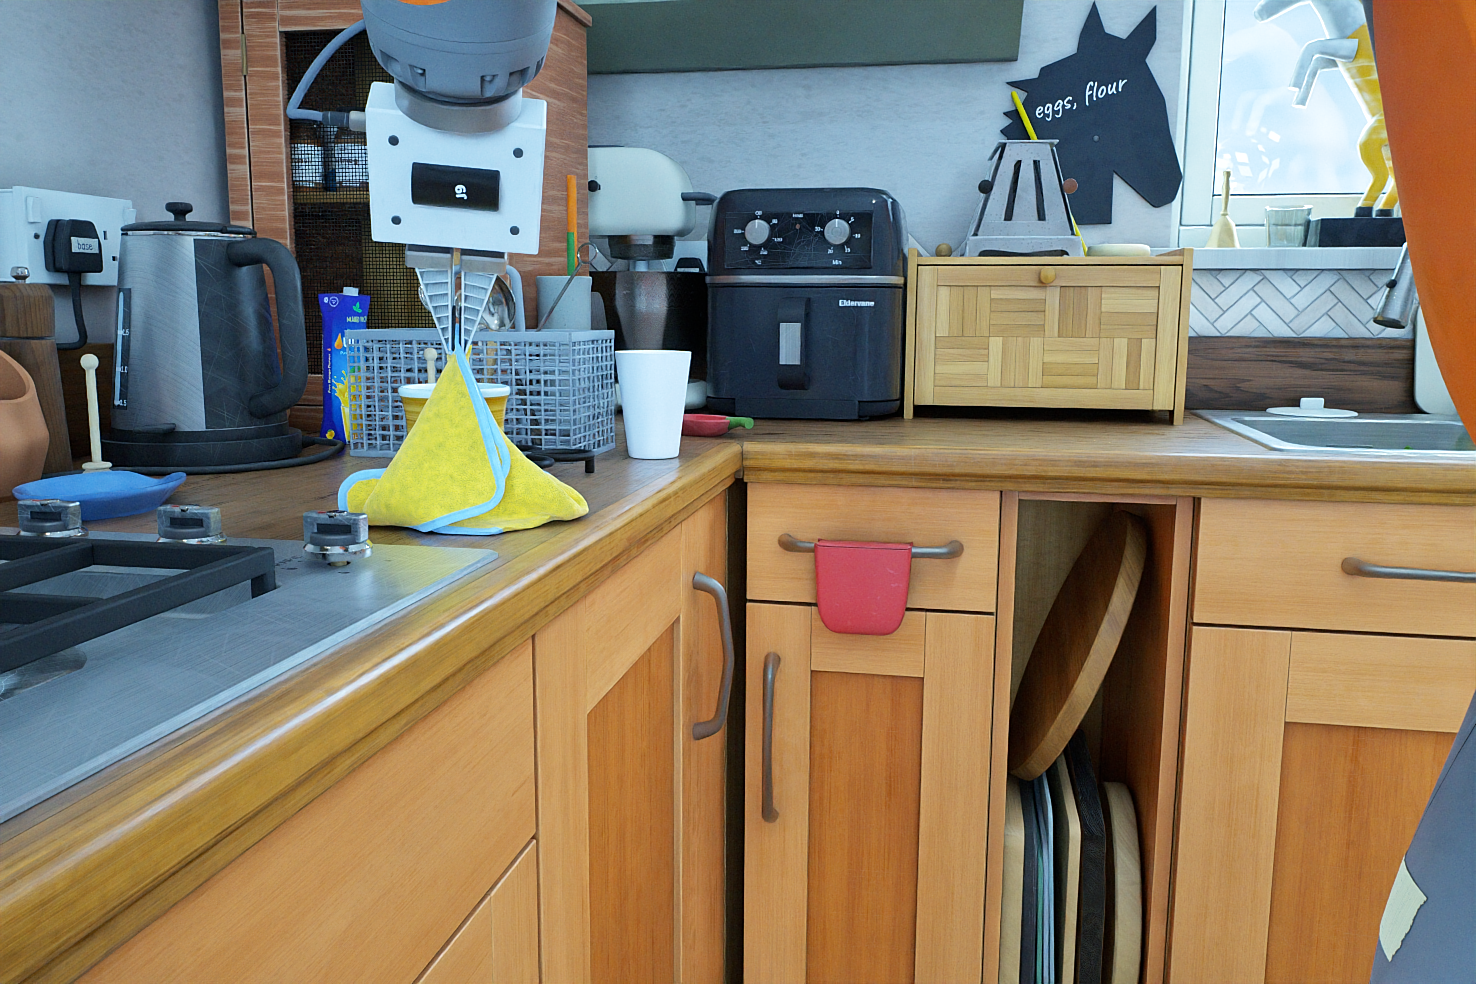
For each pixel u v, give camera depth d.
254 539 0.743
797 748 1.385
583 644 0.844
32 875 0.319
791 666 1.372
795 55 1.802
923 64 1.820
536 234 0.734
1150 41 1.748
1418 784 1.269
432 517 0.776
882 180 1.857
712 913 1.361
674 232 1.693
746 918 1.429
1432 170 0.245
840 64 1.828
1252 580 1.263
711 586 1.189
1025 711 1.575
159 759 0.395
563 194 1.512
